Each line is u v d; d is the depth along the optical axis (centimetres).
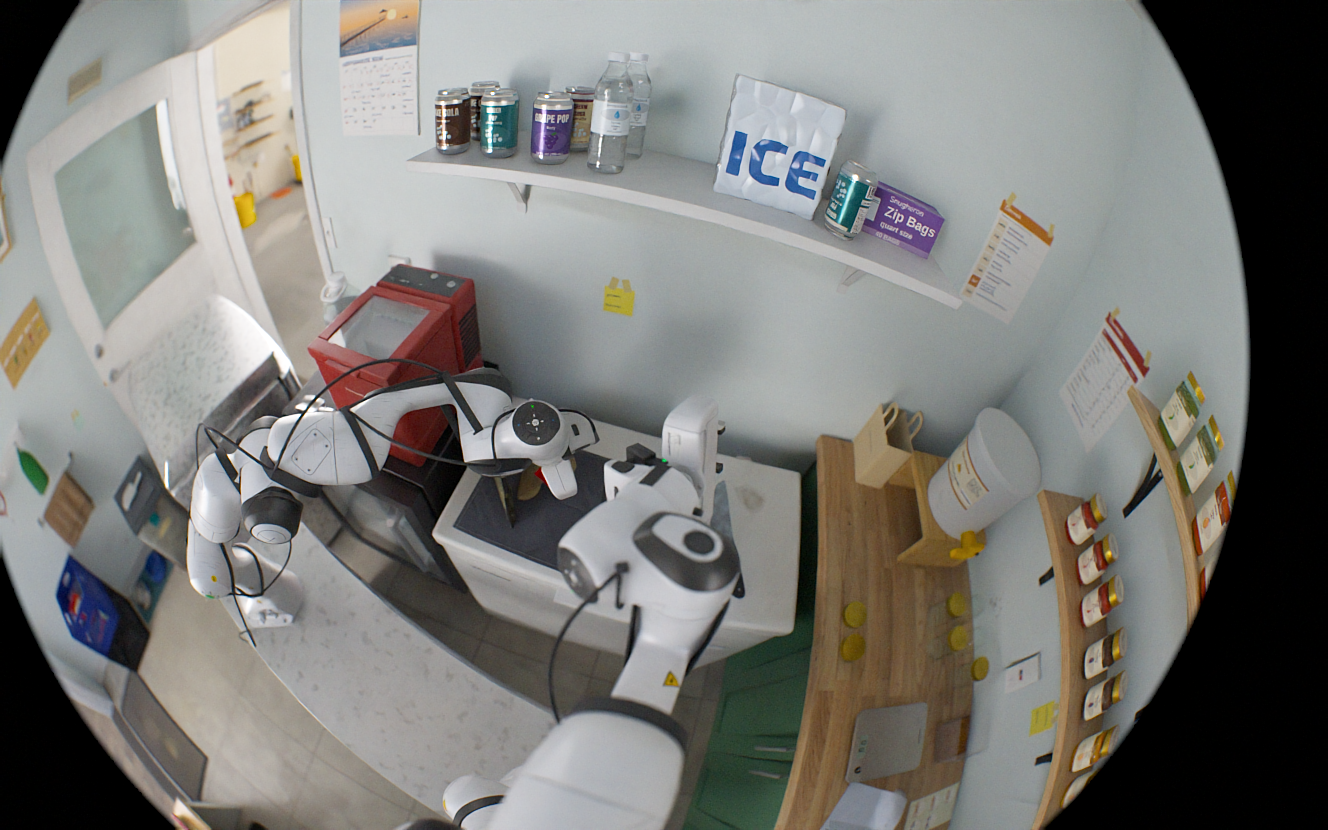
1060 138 41.2
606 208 90.8
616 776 16.6
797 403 111.9
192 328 105.4
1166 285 23.0
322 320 257.7
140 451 109.0
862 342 93.7
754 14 55.4
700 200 60.9
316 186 104.5
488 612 141.0
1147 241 28.3
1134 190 29.7
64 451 52.9
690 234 89.7
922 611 73.2
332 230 114.3
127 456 99.1
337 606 76.9
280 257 313.4
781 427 119.4
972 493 67.4
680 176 68.4
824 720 56.1
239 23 67.5
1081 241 51.4
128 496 87.3
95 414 77.4
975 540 68.0
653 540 37.9
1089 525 33.5
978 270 70.5
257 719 76.7
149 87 56.7
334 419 51.5
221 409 87.7
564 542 39.9
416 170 66.0
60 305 49.8
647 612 38.4
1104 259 46.6
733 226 59.7
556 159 64.5
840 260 57.7
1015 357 78.9
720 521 98.4
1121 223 37.7
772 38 57.7
